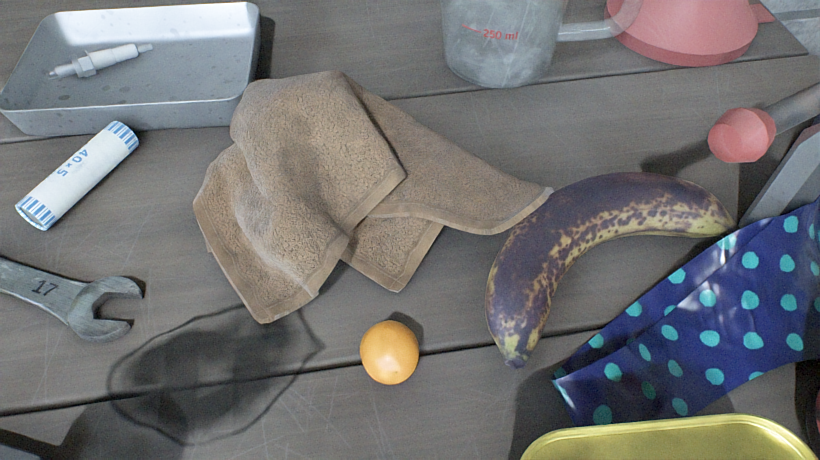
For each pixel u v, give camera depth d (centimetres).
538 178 38.1
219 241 33.6
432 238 33.0
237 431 28.2
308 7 50.9
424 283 33.2
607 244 34.7
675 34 44.4
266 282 32.8
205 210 34.1
